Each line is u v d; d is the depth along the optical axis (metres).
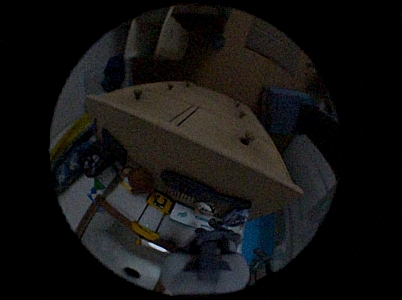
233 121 0.329
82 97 0.467
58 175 0.136
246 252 0.948
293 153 0.835
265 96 0.680
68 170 0.205
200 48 0.681
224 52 0.651
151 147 0.183
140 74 1.010
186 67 0.861
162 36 0.296
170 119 0.208
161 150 0.178
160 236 0.316
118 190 0.393
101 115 0.182
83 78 0.386
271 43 0.374
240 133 0.271
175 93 0.386
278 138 0.993
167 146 0.167
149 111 0.210
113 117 0.169
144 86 0.384
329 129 0.193
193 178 0.200
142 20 0.194
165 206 0.284
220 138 0.211
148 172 0.246
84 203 0.238
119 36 0.385
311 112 0.363
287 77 0.543
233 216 0.219
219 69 0.790
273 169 0.195
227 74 0.800
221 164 0.154
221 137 0.216
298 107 0.512
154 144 0.175
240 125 0.325
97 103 0.160
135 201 0.395
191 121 0.228
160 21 0.267
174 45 0.454
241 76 0.764
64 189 0.182
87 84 0.491
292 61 0.383
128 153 0.234
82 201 0.236
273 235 0.964
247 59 0.623
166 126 0.148
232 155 0.145
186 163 0.178
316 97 0.366
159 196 0.290
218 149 0.145
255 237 1.052
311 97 0.443
